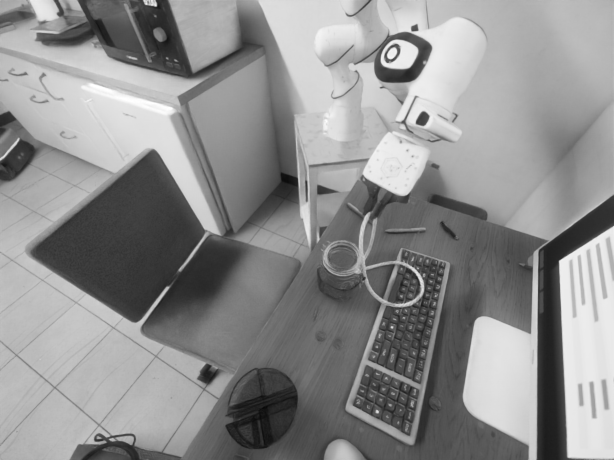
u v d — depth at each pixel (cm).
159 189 89.3
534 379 47.8
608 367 36.4
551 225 99.9
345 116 107.6
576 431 36.8
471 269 75.5
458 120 120.7
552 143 110.8
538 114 106.2
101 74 118.3
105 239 75.6
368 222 86.5
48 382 125.2
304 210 169.7
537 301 56.1
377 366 59.2
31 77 153.9
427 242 81.4
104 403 119.7
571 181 98.9
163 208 93.1
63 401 120.4
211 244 114.7
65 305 148.2
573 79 95.1
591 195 84.5
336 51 89.7
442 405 55.9
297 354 62.4
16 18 187.4
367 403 54.5
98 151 184.4
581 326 43.2
